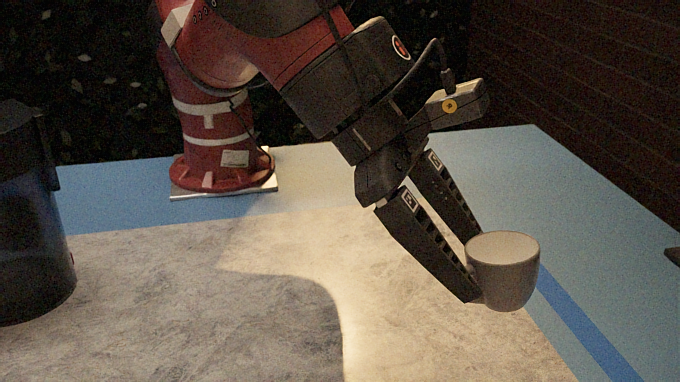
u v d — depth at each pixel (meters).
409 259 0.945
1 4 2.192
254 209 1.096
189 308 0.844
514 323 0.808
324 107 0.484
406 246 0.489
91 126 2.455
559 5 1.860
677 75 1.409
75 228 1.043
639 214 1.063
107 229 1.039
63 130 2.402
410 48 3.102
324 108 0.484
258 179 1.162
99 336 0.795
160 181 1.201
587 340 0.778
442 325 0.806
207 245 0.988
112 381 0.723
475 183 1.177
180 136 2.549
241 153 1.155
